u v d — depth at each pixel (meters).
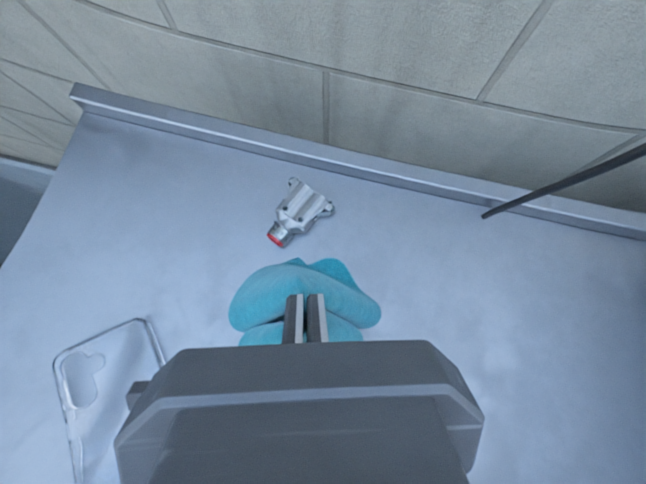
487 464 0.331
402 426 0.105
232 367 0.121
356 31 0.408
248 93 0.573
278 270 0.265
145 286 0.358
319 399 0.112
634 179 0.564
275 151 0.378
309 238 0.374
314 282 0.220
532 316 0.363
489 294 0.367
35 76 0.706
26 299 0.352
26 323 0.347
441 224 0.383
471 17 0.362
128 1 0.457
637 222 0.366
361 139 0.622
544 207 0.367
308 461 0.095
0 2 0.549
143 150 0.391
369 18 0.388
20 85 0.760
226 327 0.351
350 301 0.265
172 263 0.364
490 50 0.393
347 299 0.260
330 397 0.113
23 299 0.352
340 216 0.381
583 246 0.382
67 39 0.568
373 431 0.103
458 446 0.126
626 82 0.404
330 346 0.131
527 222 0.386
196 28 0.465
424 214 0.385
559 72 0.402
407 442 0.100
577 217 0.367
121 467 0.116
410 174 0.371
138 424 0.110
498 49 0.389
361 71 0.466
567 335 0.360
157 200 0.379
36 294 0.353
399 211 0.385
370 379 0.117
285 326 0.164
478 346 0.354
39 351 0.342
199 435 0.101
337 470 0.093
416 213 0.385
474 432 0.124
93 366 0.339
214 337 0.348
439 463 0.095
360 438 0.101
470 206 0.388
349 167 0.373
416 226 0.381
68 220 0.371
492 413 0.341
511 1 0.341
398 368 0.122
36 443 0.326
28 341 0.344
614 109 0.439
